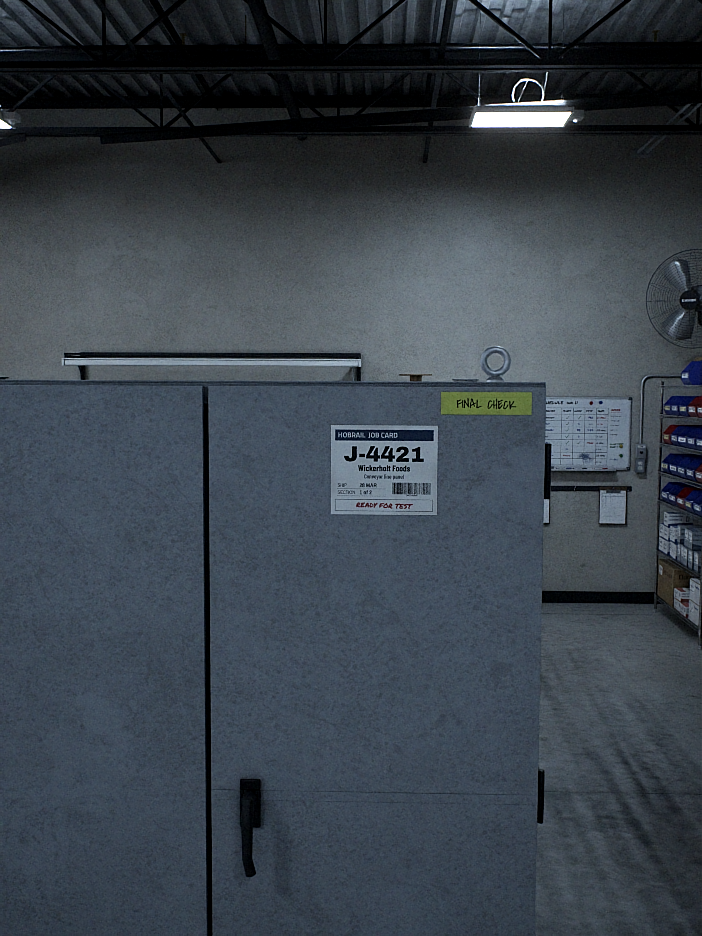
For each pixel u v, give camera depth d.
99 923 1.893
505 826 1.852
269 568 1.825
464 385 1.815
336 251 8.414
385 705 1.839
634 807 4.399
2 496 1.829
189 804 1.868
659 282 8.350
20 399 1.813
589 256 8.350
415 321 8.442
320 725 1.847
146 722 1.857
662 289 8.354
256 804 1.856
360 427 1.796
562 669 6.557
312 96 8.205
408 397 1.790
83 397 1.809
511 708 1.832
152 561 1.831
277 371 8.516
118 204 8.439
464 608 1.819
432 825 1.856
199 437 1.808
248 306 8.477
